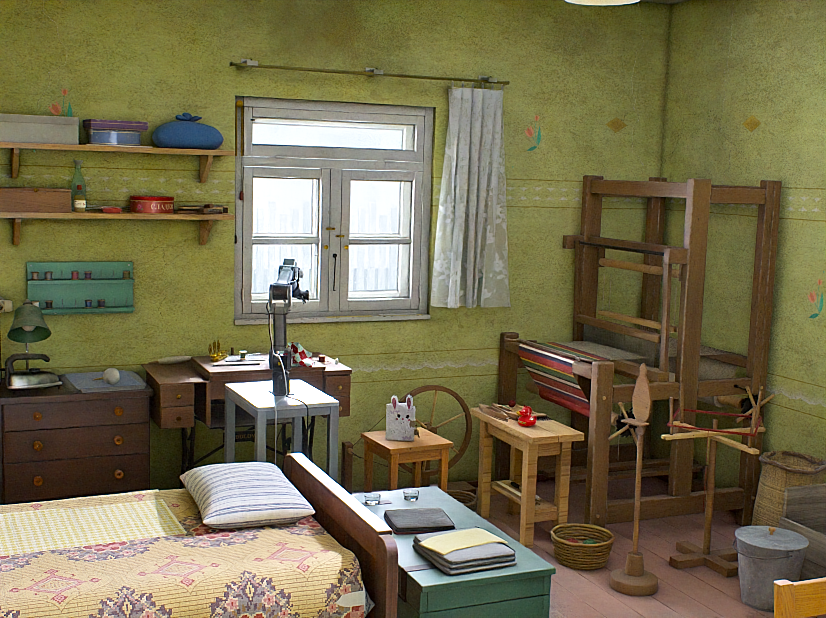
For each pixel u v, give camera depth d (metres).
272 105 4.946
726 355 5.211
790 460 4.809
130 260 4.756
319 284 5.156
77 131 4.416
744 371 5.240
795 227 4.901
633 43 5.637
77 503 3.304
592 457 4.714
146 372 4.702
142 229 4.758
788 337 4.960
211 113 4.810
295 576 2.821
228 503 3.105
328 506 3.274
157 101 4.710
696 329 4.840
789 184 4.929
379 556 2.882
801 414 4.898
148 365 4.770
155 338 4.846
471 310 5.469
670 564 4.564
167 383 4.402
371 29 5.055
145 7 4.637
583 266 5.568
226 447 4.390
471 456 5.585
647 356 5.003
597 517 4.751
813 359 4.821
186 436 4.715
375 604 2.919
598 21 5.536
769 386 5.083
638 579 4.251
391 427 4.725
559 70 5.484
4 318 4.580
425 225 5.335
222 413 4.779
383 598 2.863
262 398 4.132
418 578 3.014
